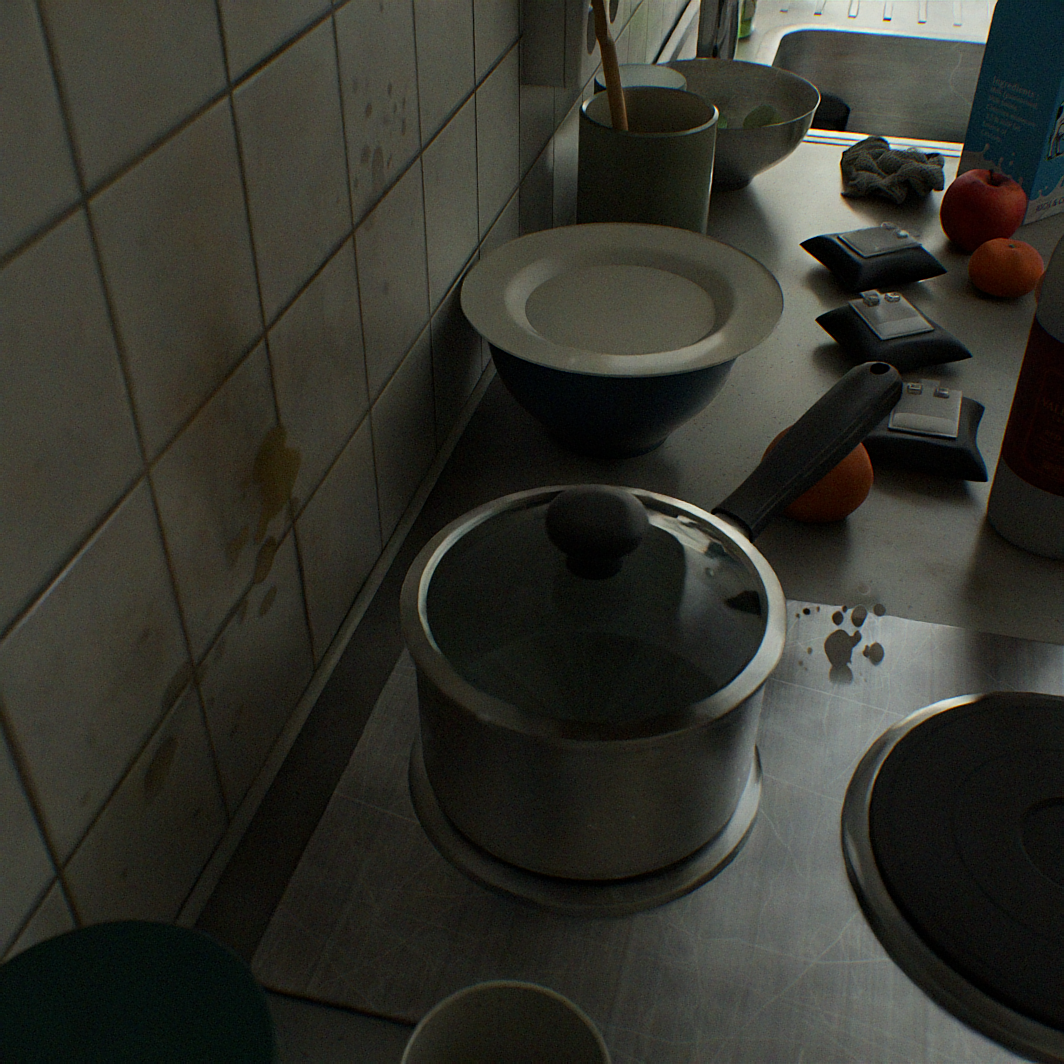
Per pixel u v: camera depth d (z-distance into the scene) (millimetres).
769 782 582
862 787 571
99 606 423
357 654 652
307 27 507
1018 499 706
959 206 999
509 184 853
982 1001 488
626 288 788
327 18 524
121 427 418
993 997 489
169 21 406
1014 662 645
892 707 620
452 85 699
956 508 754
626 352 726
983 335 918
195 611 494
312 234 545
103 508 415
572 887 527
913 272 964
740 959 509
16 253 349
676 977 503
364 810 568
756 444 806
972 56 1480
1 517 362
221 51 442
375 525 693
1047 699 608
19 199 347
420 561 540
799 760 593
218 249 464
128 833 470
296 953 510
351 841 554
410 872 542
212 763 533
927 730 592
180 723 497
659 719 468
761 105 1133
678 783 494
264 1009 359
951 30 1506
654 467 785
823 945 515
